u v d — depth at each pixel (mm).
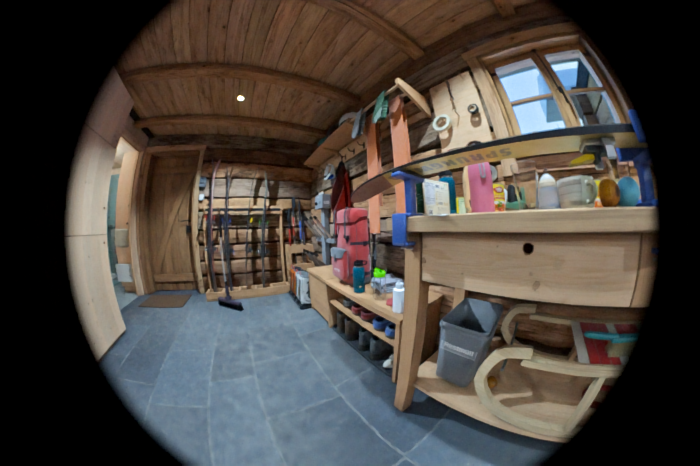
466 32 512
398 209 915
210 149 1641
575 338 187
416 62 901
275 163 2248
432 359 624
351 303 1160
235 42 534
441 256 417
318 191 2359
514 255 265
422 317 487
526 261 242
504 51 396
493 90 543
